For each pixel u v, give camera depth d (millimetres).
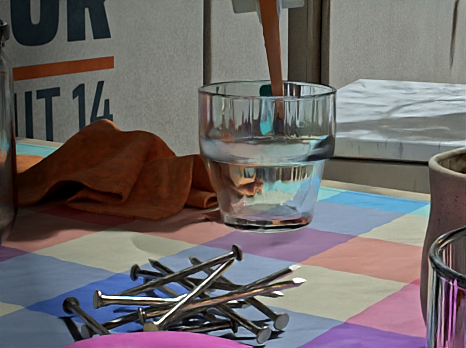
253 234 620
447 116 935
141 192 696
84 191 678
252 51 1818
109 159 725
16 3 1322
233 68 1774
